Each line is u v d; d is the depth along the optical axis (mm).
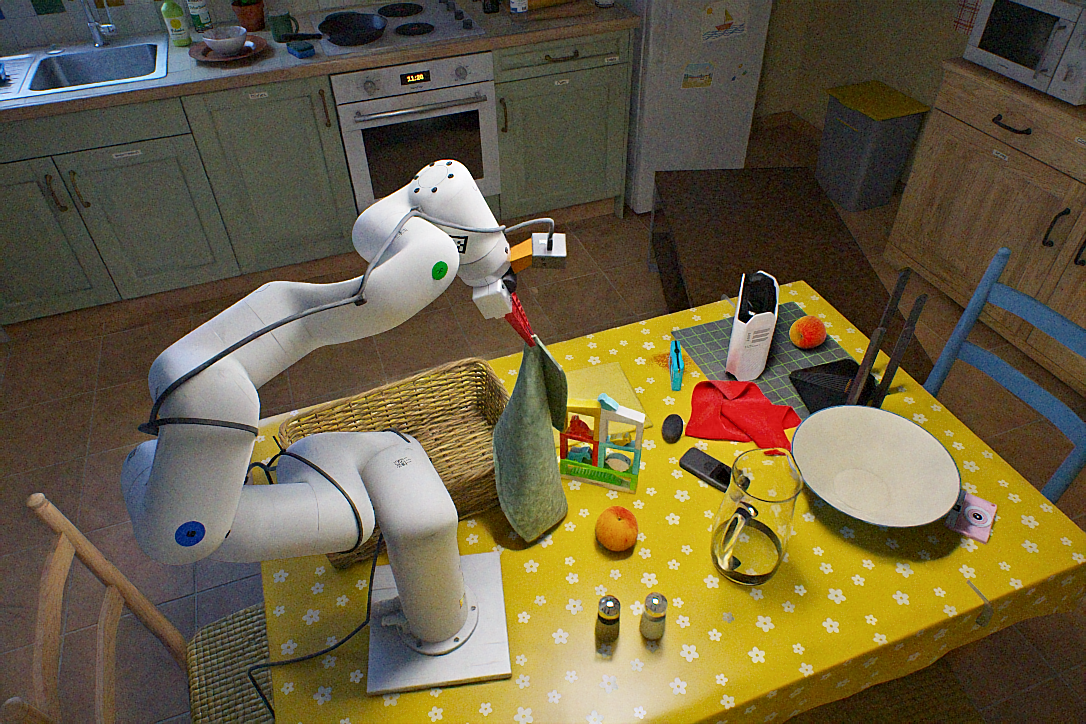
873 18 3406
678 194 2721
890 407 1451
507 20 2828
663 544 1226
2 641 1928
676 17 2858
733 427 1416
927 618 1116
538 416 1096
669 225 2585
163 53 2633
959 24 2900
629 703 1032
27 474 2358
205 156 2628
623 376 1530
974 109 2545
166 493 660
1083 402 2481
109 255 2728
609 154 3211
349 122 2689
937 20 3087
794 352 1579
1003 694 1762
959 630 1161
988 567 1179
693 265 2373
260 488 820
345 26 2746
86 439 2467
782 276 2315
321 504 837
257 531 788
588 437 1251
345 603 1159
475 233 843
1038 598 1206
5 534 2184
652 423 1421
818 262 2368
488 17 2861
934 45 3131
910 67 3277
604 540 1190
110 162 2531
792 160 3847
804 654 1078
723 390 1463
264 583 1190
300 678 1070
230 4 2861
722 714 1026
